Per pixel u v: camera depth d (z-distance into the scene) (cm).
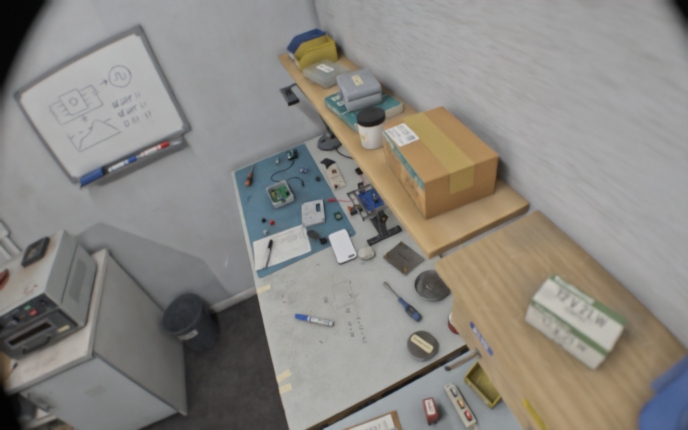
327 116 96.4
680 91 29.3
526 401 43.3
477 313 48.2
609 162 41.7
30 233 142.2
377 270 109.9
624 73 34.9
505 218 60.2
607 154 41.5
